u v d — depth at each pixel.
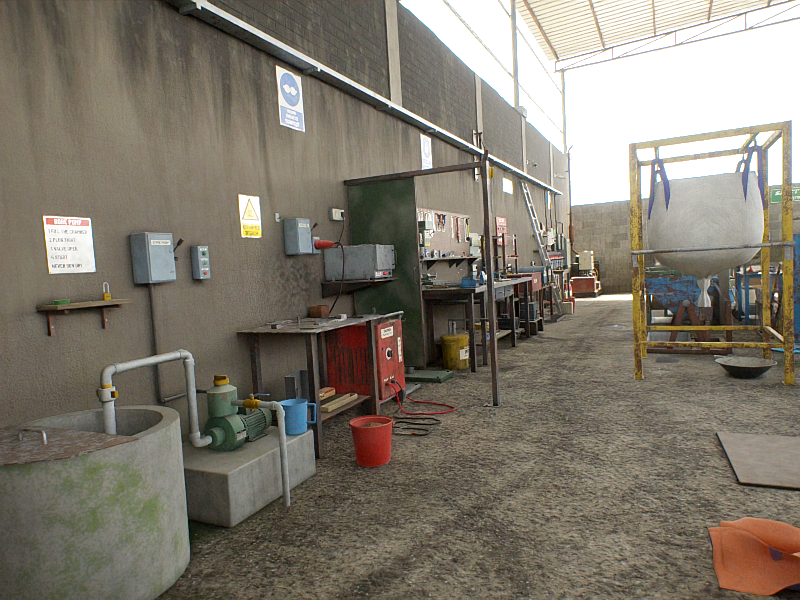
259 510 2.706
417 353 4.609
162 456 2.076
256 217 3.737
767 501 2.510
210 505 2.577
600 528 2.339
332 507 2.688
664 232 4.951
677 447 3.235
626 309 10.977
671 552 2.130
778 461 2.912
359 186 4.713
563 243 13.774
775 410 3.850
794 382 4.492
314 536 2.410
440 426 3.898
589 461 3.090
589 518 2.431
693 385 4.658
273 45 3.774
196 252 3.195
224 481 2.526
